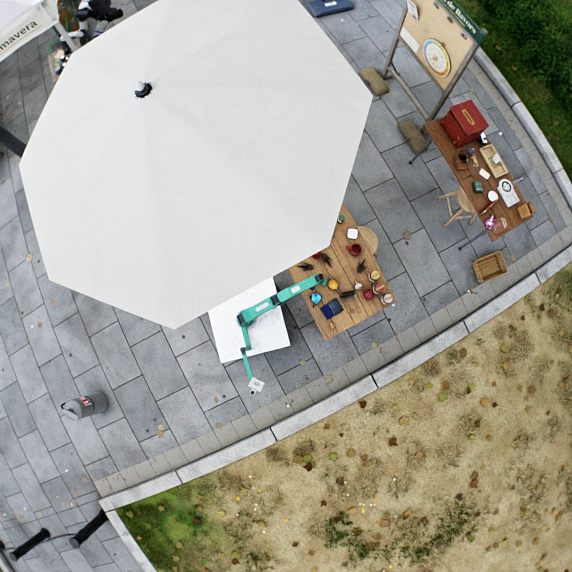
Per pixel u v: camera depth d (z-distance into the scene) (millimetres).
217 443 3790
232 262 1787
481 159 3301
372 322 3923
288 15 1852
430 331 3910
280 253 1796
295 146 1748
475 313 3816
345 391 3736
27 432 3775
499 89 4191
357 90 1818
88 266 1833
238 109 1669
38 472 3722
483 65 4190
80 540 2936
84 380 3851
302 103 1744
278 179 1732
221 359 3336
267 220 1753
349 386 3766
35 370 3857
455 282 3965
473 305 3937
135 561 3618
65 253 1835
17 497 3672
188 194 1692
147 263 1766
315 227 1784
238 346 3348
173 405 3832
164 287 1781
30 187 1928
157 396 3841
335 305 3183
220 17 1806
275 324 3368
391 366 3759
